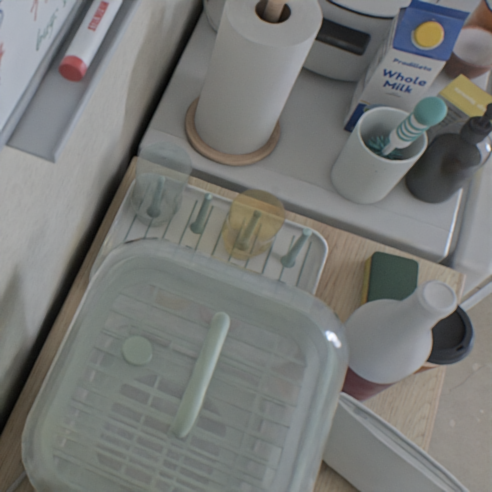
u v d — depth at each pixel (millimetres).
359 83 1063
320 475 867
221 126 1011
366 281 960
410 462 726
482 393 1757
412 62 934
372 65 1006
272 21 881
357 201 1025
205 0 1155
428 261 991
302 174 1055
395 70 954
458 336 825
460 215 1039
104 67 501
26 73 474
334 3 999
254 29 864
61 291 1005
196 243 996
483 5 1103
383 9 984
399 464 743
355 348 763
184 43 1246
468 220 1025
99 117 803
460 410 1739
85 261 997
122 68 821
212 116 1011
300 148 1075
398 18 942
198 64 1148
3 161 535
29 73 479
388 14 982
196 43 1167
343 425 778
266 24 867
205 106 1017
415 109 788
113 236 1001
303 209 1040
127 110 958
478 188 1046
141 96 1023
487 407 1741
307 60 1106
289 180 1050
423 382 915
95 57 509
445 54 911
